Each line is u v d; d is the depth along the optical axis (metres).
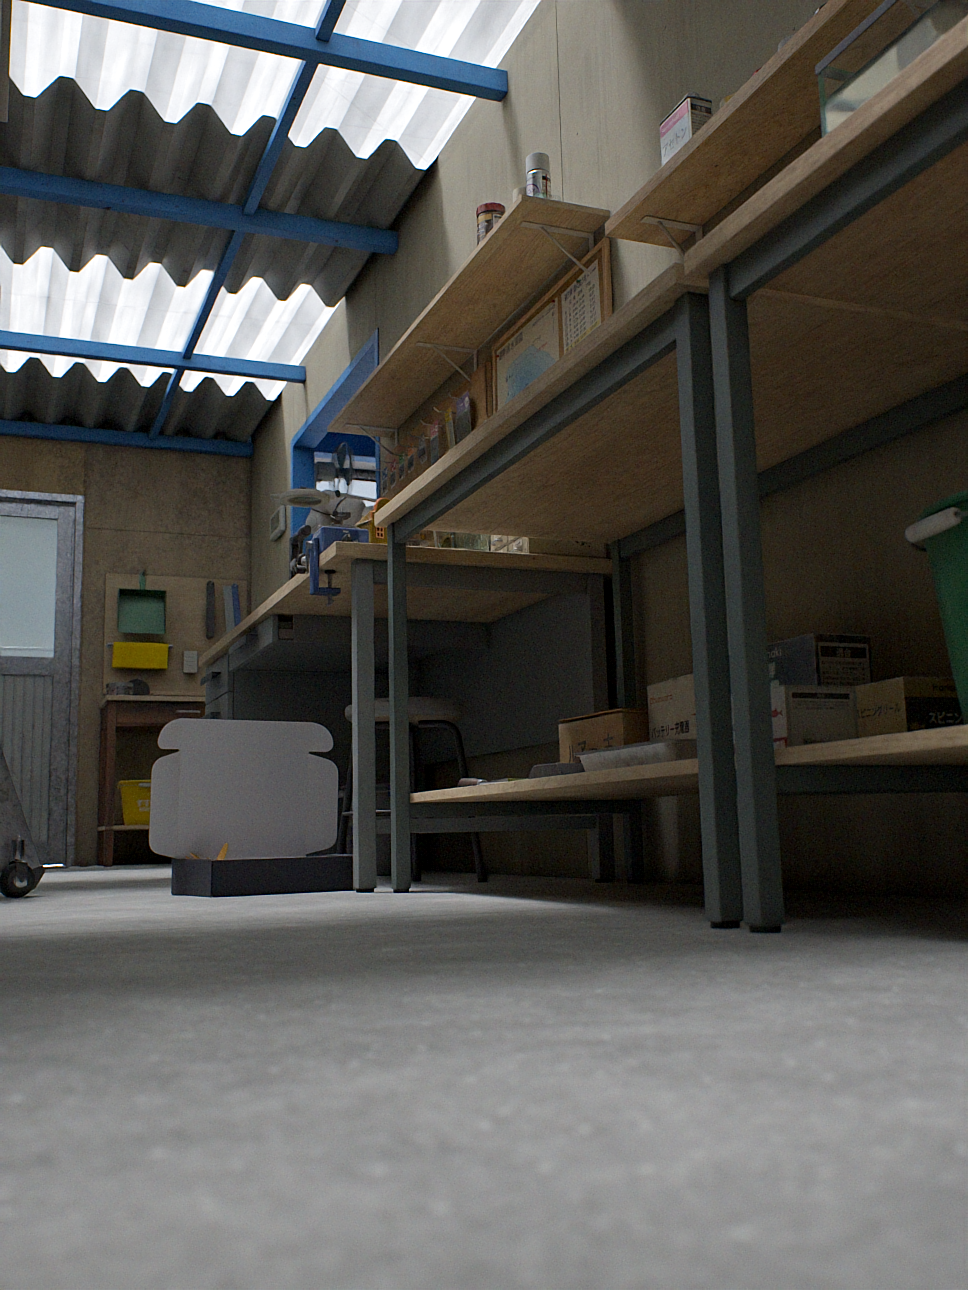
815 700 1.577
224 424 7.086
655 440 2.126
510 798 2.442
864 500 2.126
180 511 6.991
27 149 4.078
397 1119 0.506
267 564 6.672
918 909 1.667
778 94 2.178
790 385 1.877
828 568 2.210
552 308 3.319
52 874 4.836
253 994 0.926
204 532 7.024
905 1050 0.632
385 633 3.424
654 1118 0.496
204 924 1.717
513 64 3.679
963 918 1.491
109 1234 0.366
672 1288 0.312
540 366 3.378
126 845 6.603
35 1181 0.426
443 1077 0.591
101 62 3.643
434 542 4.104
